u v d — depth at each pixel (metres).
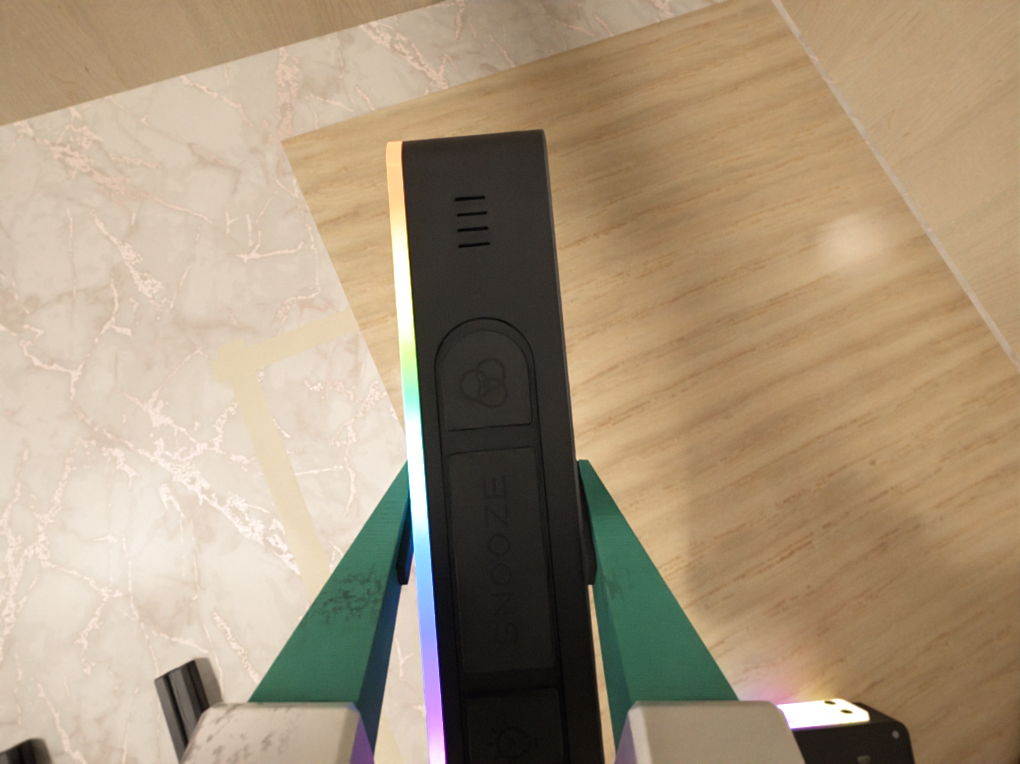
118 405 0.422
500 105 0.518
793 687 0.416
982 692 0.429
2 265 0.439
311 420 0.433
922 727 0.418
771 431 0.465
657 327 0.478
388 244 0.473
